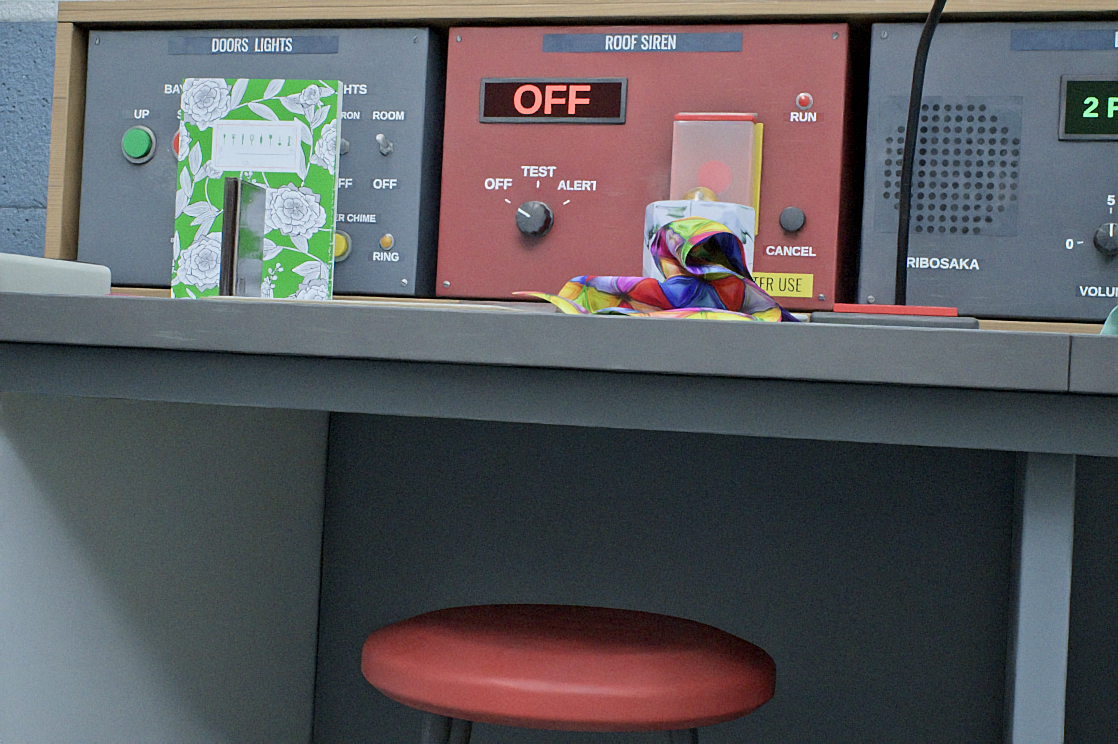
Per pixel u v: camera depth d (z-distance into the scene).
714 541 1.610
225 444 1.505
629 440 1.635
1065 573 0.978
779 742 1.588
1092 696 1.513
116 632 1.332
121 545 1.333
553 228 1.469
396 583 1.697
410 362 1.050
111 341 1.062
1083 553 1.518
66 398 1.245
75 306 1.070
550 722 1.125
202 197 1.446
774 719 1.590
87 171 1.596
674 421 1.003
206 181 1.446
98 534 1.298
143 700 1.380
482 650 1.171
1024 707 0.983
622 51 1.455
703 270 1.051
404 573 1.695
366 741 1.702
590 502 1.644
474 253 1.488
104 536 1.307
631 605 1.631
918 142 1.384
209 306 1.044
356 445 1.713
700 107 1.435
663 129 1.444
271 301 1.082
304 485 1.681
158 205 1.574
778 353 0.947
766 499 1.597
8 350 1.128
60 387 1.117
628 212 1.451
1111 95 1.341
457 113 1.495
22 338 1.080
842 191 1.421
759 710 1.594
